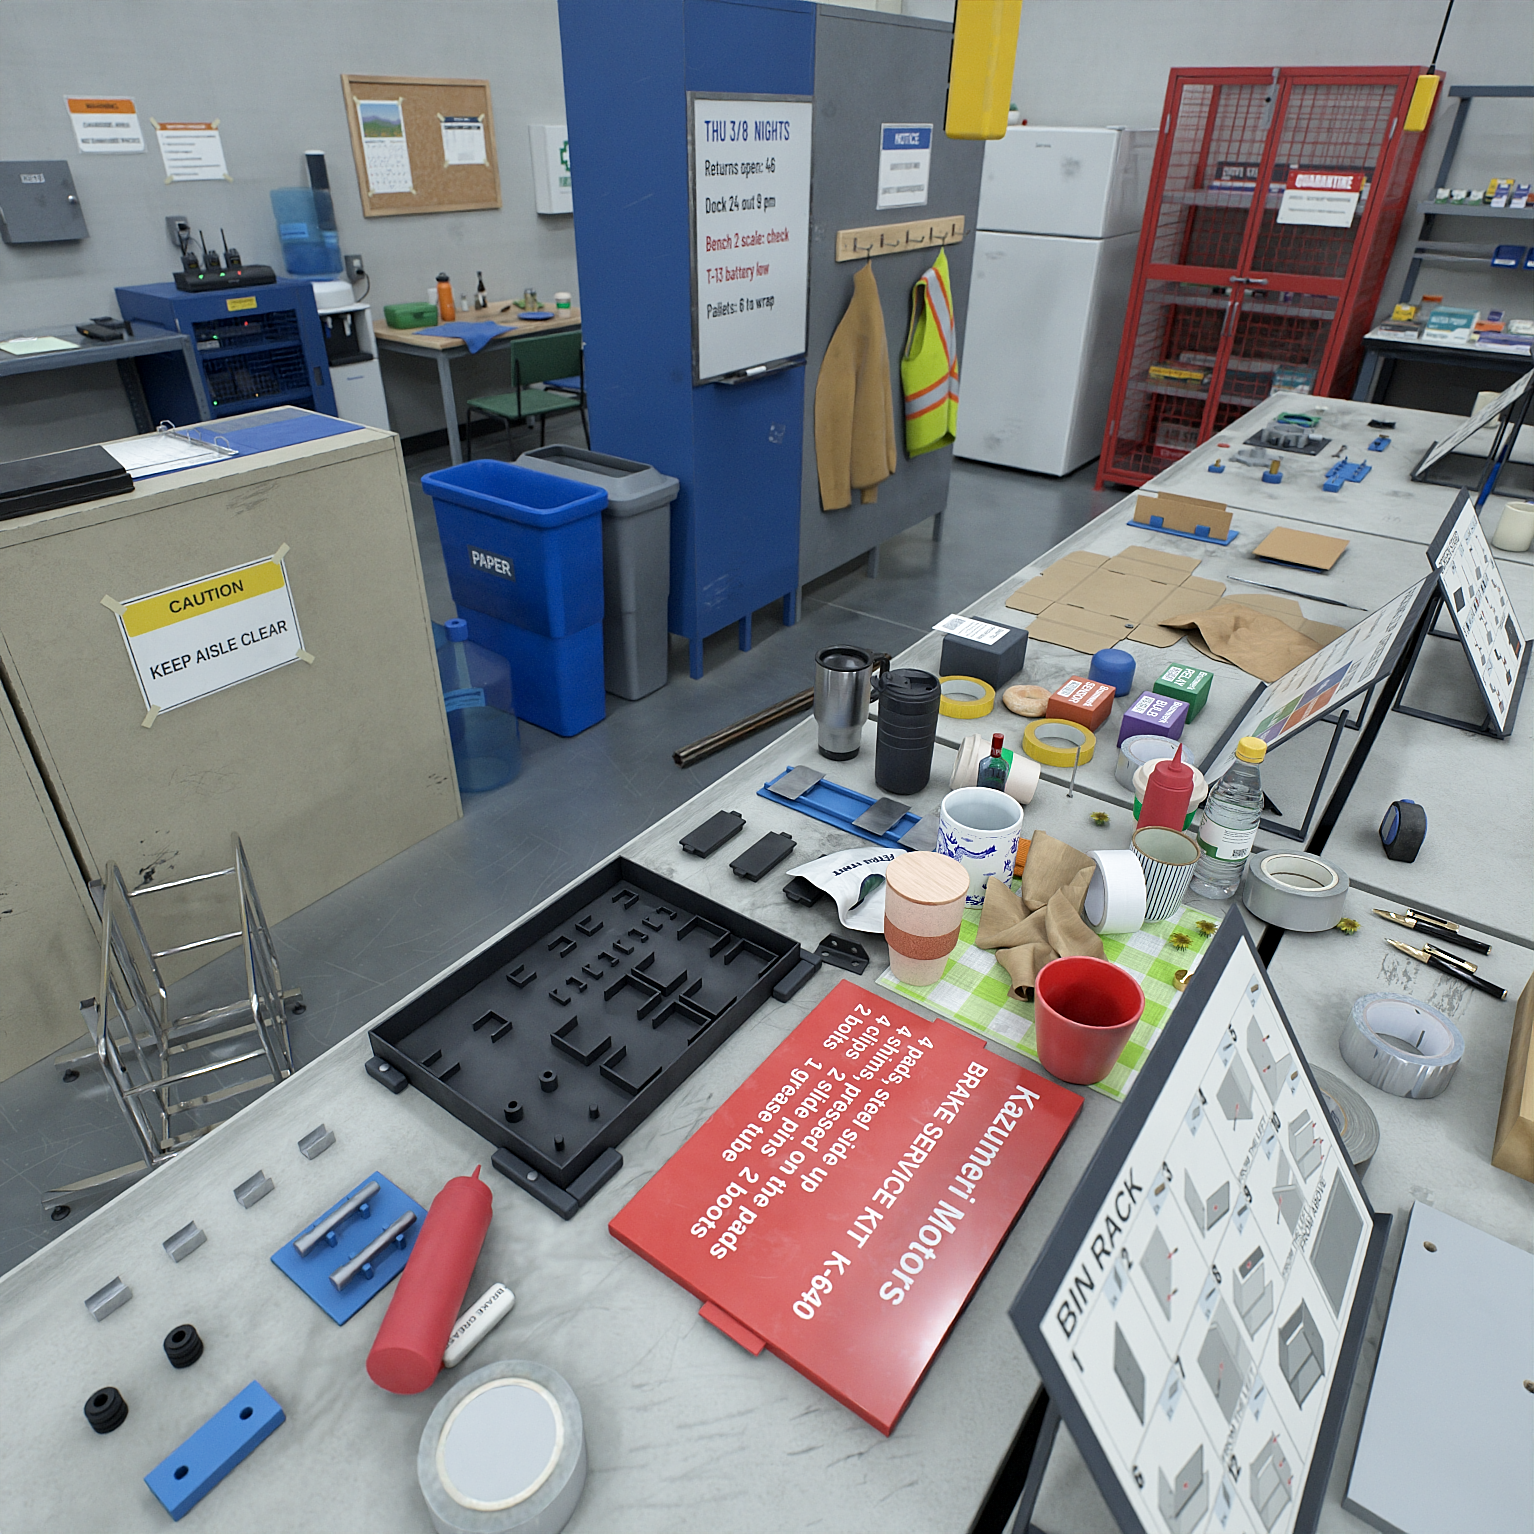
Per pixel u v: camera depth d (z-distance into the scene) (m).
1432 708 1.795
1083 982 1.118
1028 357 5.574
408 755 2.747
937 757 1.635
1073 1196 0.652
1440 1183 0.992
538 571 3.044
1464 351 4.471
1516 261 4.643
